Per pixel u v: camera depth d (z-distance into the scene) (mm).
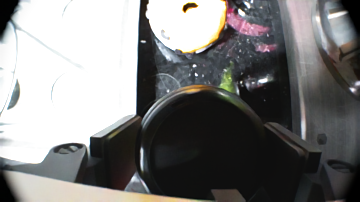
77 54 176
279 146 68
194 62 181
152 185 67
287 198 57
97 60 176
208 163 71
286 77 182
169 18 148
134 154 81
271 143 76
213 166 71
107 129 66
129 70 162
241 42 184
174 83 180
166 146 70
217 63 182
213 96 69
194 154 71
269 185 73
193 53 159
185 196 70
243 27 185
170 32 149
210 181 70
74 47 177
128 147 78
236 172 71
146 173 67
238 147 71
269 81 181
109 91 174
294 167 55
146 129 68
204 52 182
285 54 184
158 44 182
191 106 70
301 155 53
